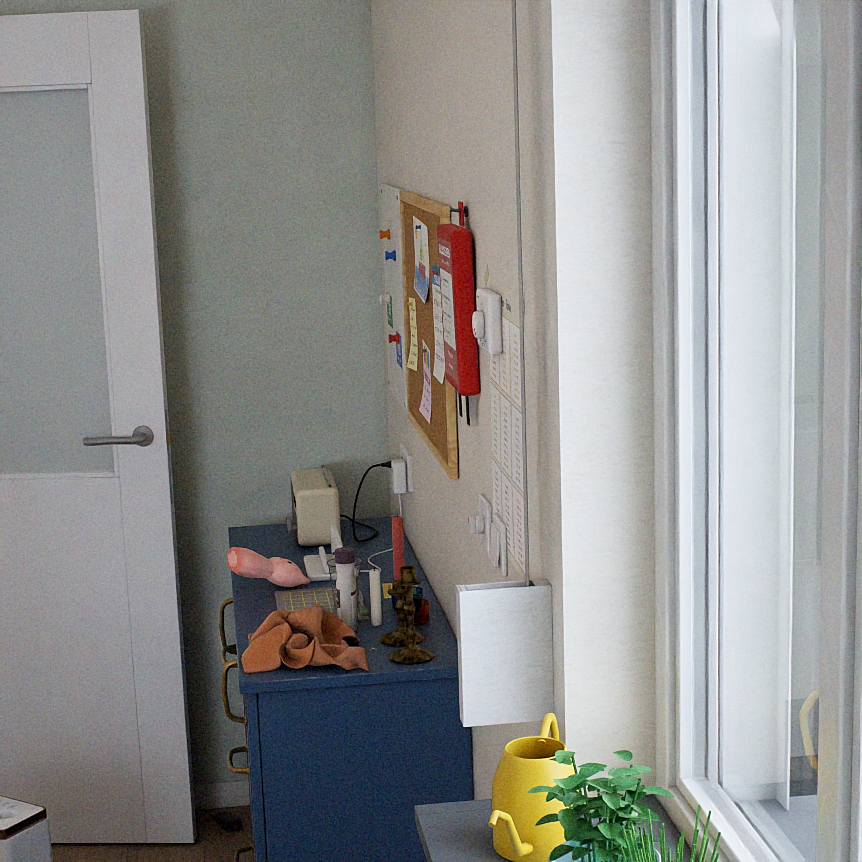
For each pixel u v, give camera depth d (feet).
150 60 12.936
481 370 8.707
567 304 6.700
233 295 13.372
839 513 4.818
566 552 6.900
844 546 4.810
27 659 13.203
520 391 7.612
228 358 13.463
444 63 9.353
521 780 6.485
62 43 12.227
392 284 12.279
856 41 4.529
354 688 9.686
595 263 6.684
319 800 9.789
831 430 4.843
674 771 6.955
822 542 4.970
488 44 7.911
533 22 6.829
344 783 9.790
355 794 9.812
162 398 12.716
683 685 6.822
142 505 12.894
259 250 13.331
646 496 6.901
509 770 6.525
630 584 6.965
